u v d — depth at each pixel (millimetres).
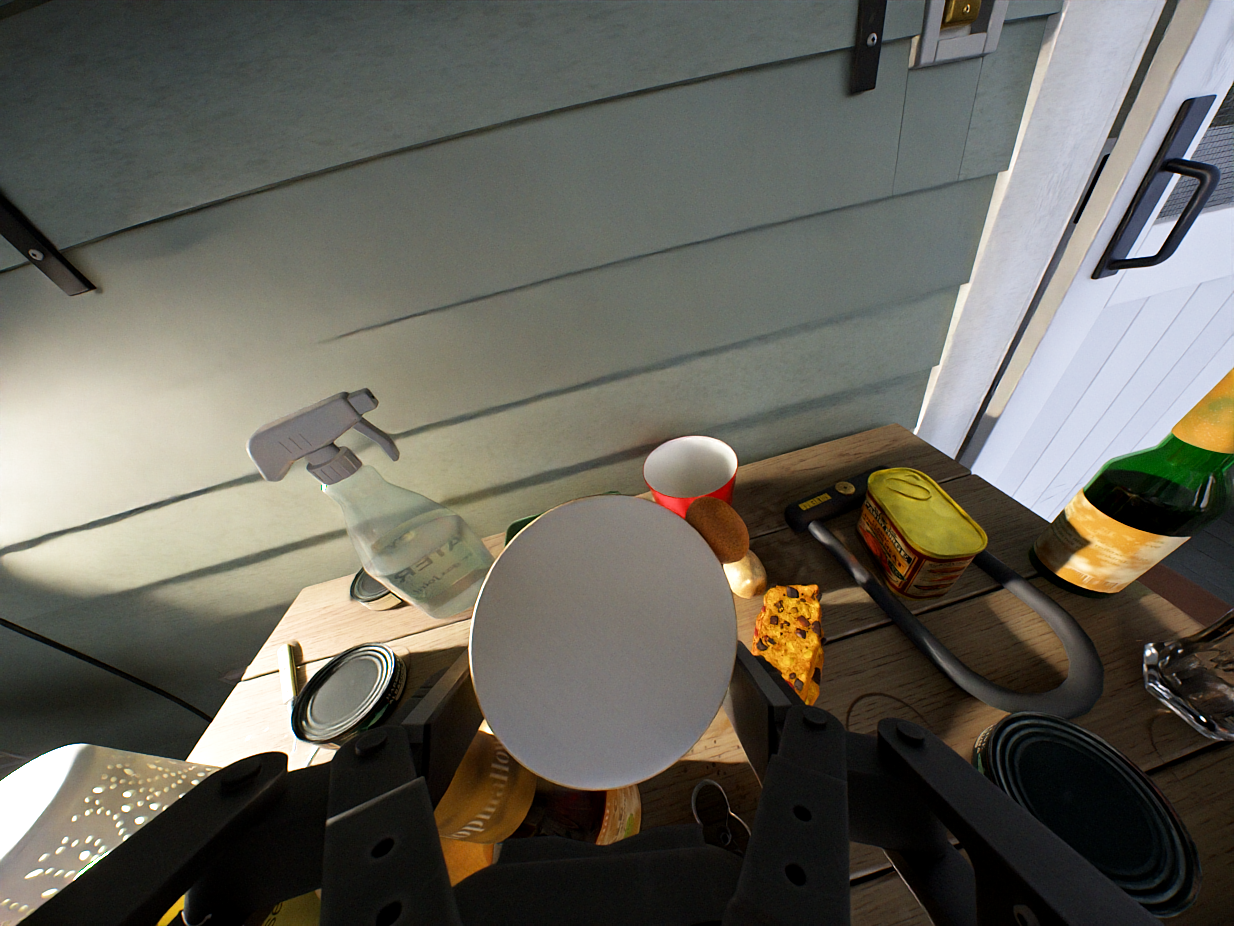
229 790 52
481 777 110
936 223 359
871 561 344
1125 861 161
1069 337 446
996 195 350
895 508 297
